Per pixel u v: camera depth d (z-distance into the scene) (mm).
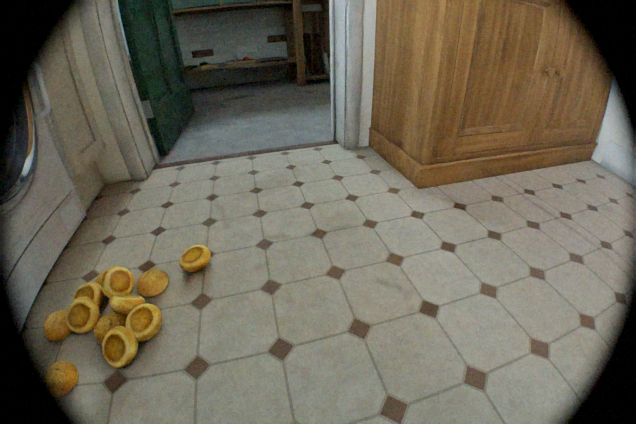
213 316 563
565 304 538
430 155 897
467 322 527
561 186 947
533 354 458
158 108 1230
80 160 828
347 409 412
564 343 466
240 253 719
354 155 1218
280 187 1003
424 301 576
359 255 698
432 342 498
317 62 2595
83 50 821
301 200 924
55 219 709
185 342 513
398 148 1034
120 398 419
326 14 2738
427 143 869
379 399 422
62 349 485
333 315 557
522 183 971
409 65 875
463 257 677
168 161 1249
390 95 1033
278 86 2688
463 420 385
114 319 516
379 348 495
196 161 1224
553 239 712
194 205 923
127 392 429
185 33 2582
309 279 638
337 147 1303
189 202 940
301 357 487
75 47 807
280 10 2695
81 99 859
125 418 392
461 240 729
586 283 577
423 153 896
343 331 527
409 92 908
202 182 1059
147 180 1097
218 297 603
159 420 395
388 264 669
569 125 991
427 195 922
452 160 931
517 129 934
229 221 839
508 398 402
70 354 478
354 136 1248
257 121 1708
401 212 846
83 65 846
